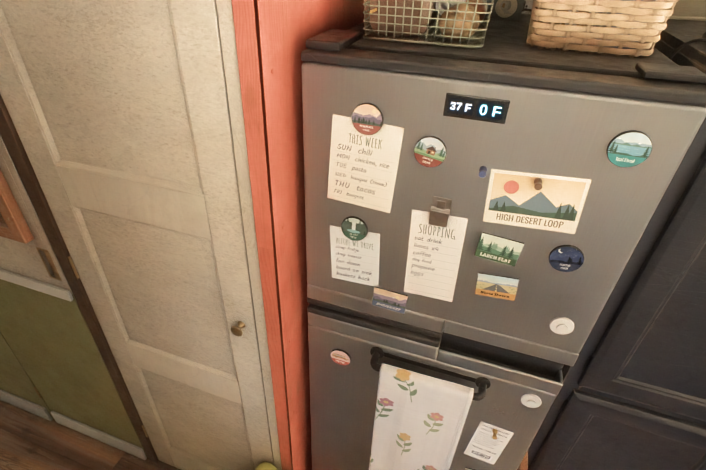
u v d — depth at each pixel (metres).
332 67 0.658
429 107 0.639
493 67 0.602
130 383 1.349
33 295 1.233
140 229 0.925
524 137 0.615
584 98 0.562
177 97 0.703
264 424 1.190
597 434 1.070
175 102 0.710
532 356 0.882
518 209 0.676
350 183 0.758
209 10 0.594
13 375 1.659
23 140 0.884
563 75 0.574
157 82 0.701
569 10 0.721
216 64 0.636
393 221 0.771
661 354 0.885
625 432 1.035
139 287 1.049
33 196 0.966
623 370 0.939
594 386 0.980
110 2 0.650
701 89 0.529
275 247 0.789
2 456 1.657
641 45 0.641
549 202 0.653
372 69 0.642
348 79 0.658
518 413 0.929
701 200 0.696
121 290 1.085
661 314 0.837
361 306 0.916
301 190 0.849
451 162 0.674
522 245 0.704
